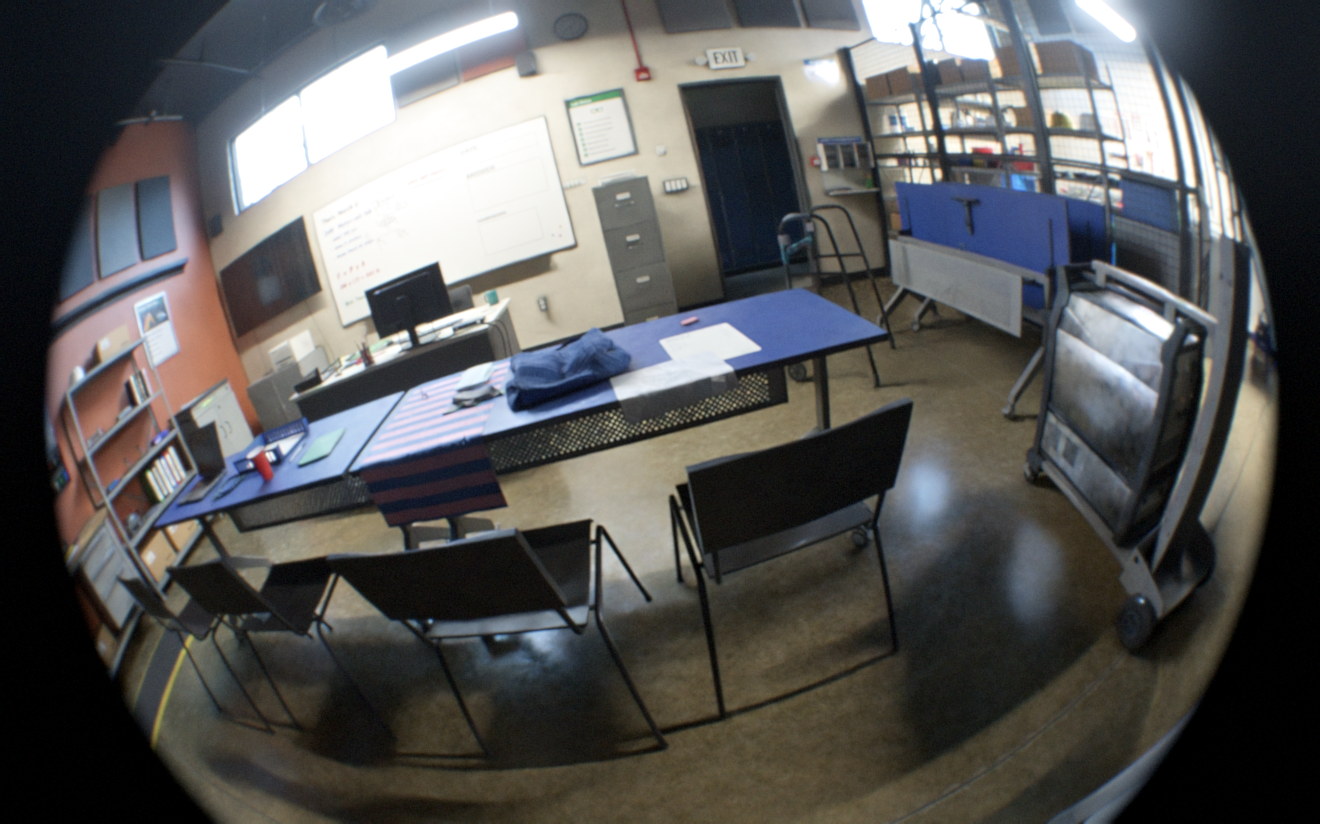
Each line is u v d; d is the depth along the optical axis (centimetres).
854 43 333.1
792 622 128.9
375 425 139.2
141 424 199.3
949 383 228.4
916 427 201.7
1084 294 104.7
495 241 378.7
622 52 323.5
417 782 88.3
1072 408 114.4
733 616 136.9
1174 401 68.0
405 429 128.7
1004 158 217.2
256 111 262.4
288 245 329.9
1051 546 115.0
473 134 336.2
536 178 361.8
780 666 115.7
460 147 337.9
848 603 129.1
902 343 287.1
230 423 290.9
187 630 78.9
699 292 425.3
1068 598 94.4
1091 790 35.9
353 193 333.2
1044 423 133.5
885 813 64.9
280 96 265.3
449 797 84.8
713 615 139.1
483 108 327.4
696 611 142.1
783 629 127.5
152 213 195.8
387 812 75.7
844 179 394.7
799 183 398.5
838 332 123.4
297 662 130.8
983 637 99.2
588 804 84.5
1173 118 62.9
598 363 123.6
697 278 419.7
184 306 271.2
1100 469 99.4
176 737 63.2
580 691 120.3
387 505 116.6
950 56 338.0
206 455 137.9
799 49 335.1
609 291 413.8
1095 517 101.8
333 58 265.8
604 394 118.7
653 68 333.7
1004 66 176.5
